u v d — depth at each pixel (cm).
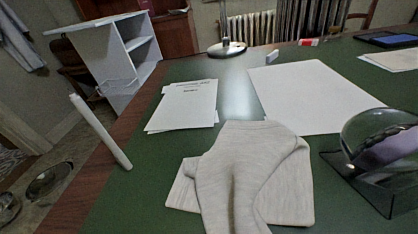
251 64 53.1
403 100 29.7
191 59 66.5
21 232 98.3
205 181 20.6
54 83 170.3
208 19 179.0
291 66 47.0
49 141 159.3
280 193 19.0
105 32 97.5
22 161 149.5
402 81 34.2
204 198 19.7
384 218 16.7
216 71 52.8
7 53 135.4
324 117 29.0
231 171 19.3
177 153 27.7
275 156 19.4
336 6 67.3
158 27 144.3
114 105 134.9
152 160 27.3
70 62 173.4
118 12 171.8
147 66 141.1
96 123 20.4
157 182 23.8
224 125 30.7
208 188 20.2
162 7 169.0
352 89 34.3
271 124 28.1
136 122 36.8
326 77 39.6
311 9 67.8
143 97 46.1
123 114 40.4
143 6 150.5
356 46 52.0
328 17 69.6
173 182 23.4
